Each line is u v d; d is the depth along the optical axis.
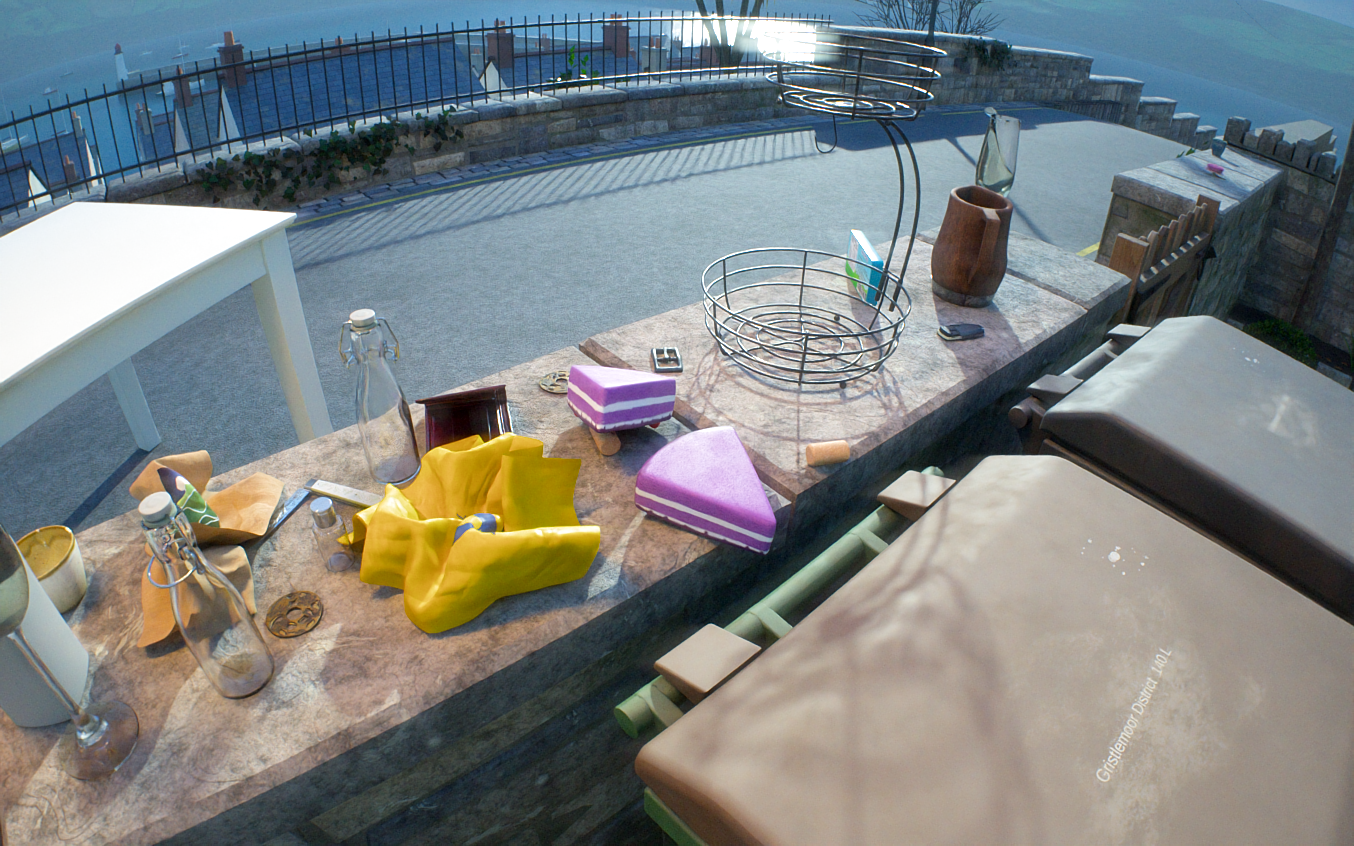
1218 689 0.418
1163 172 2.390
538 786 0.708
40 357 0.995
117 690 0.478
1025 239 1.482
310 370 1.780
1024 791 0.368
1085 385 0.828
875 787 0.374
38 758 0.408
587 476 0.752
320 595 0.593
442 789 0.608
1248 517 0.609
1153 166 2.457
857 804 0.366
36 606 0.429
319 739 0.474
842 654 0.465
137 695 0.478
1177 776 0.366
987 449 1.181
